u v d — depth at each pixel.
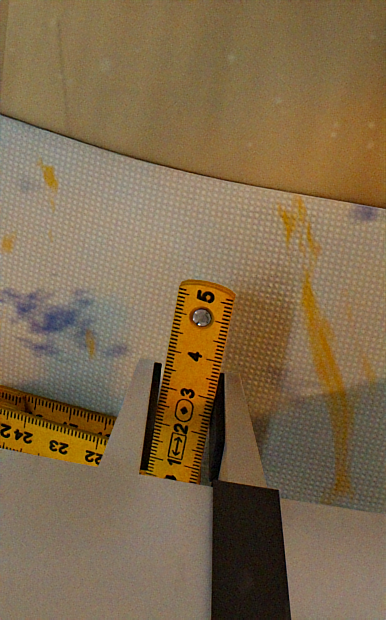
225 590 0.119
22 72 0.240
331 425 0.229
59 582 0.120
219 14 0.221
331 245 0.221
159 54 0.228
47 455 0.244
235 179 0.227
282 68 0.219
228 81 0.223
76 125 0.238
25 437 0.245
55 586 0.119
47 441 0.243
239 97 0.223
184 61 0.226
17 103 0.242
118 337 0.243
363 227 0.217
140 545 0.129
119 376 0.245
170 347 0.220
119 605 0.116
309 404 0.230
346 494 0.230
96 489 0.141
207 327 0.217
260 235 0.226
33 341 0.251
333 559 0.128
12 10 0.238
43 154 0.240
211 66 0.224
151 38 0.228
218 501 0.139
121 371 0.245
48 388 0.253
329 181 0.220
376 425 0.225
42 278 0.247
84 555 0.126
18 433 0.246
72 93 0.237
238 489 0.142
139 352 0.242
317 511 0.139
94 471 0.146
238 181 0.227
